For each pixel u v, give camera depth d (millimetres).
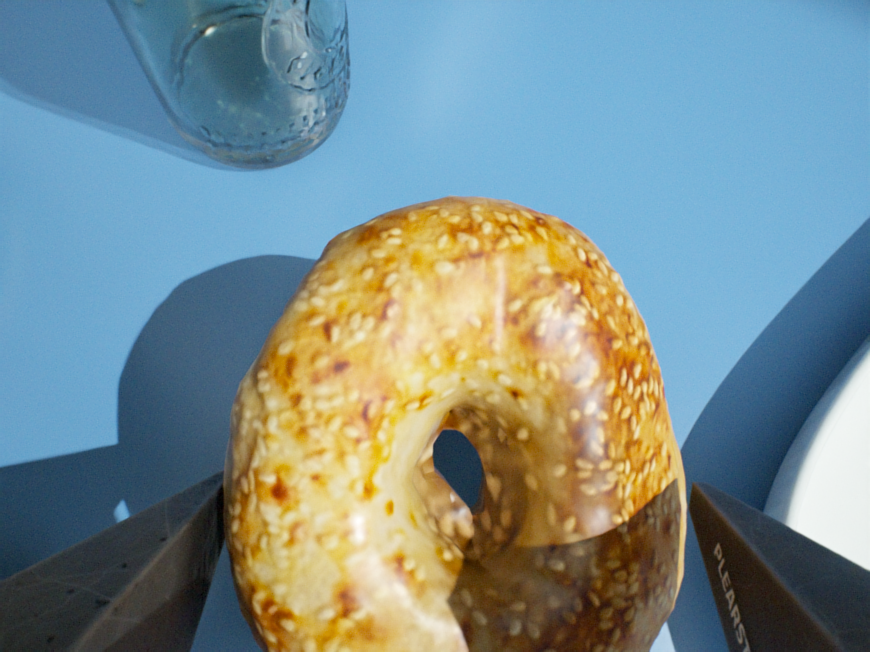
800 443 179
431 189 213
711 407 200
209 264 202
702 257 213
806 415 201
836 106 231
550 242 124
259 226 207
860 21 241
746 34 237
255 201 209
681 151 223
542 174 217
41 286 198
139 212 206
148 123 214
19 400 188
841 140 227
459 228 121
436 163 216
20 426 187
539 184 216
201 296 200
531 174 217
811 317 209
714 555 119
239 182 210
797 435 188
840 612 88
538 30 232
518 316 119
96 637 84
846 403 174
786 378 204
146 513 115
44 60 217
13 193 205
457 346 117
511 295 120
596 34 233
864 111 231
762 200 219
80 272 199
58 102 214
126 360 193
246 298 200
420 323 116
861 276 214
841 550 184
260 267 203
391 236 120
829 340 208
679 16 237
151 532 108
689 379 202
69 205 205
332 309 115
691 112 227
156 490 184
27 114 212
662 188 218
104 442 187
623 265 210
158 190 208
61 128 211
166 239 204
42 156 209
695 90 229
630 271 210
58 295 197
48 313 196
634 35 234
